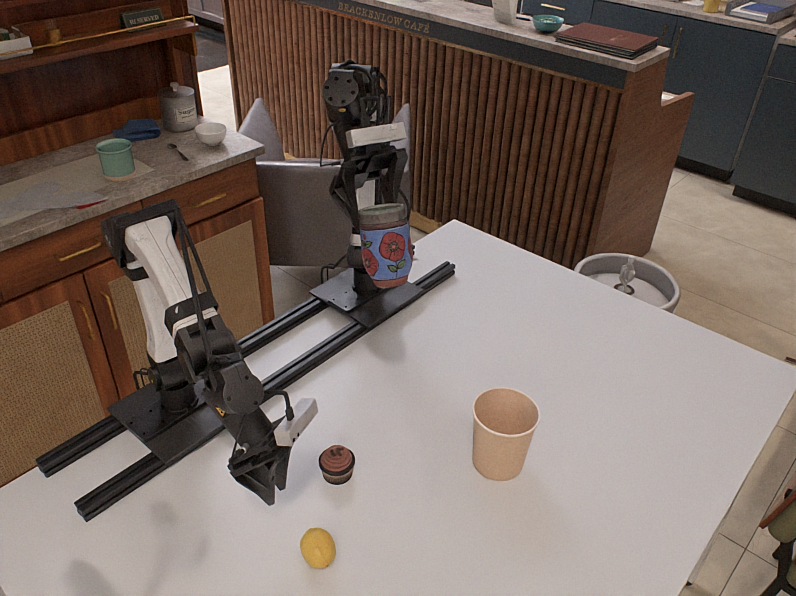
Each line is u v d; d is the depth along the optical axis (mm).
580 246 2866
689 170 4203
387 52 3155
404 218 1086
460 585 1061
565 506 1186
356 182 1136
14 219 1749
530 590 1057
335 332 1556
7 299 1766
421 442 1295
